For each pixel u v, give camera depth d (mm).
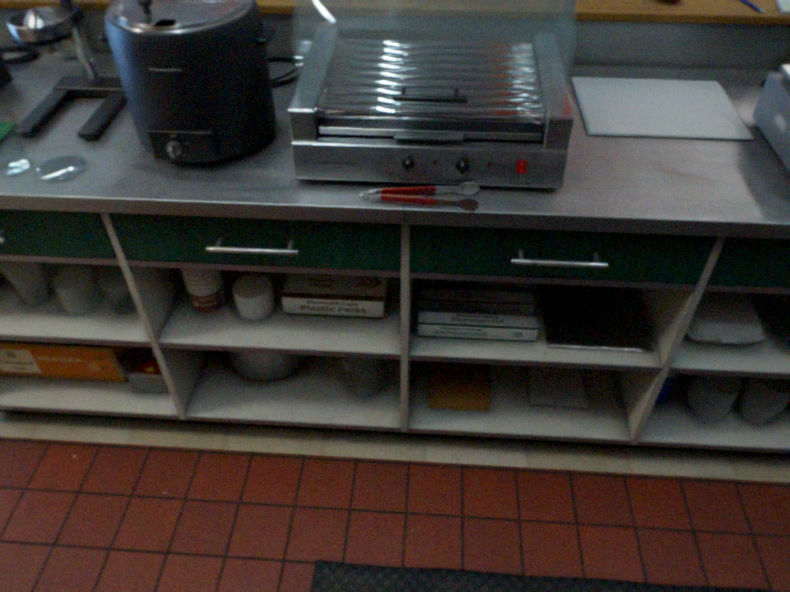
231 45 1289
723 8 1715
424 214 1328
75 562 1729
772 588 1671
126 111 1629
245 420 1921
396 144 1323
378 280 1778
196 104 1325
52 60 1853
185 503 1853
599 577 1695
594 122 1565
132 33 1243
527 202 1337
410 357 1677
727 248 1368
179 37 1237
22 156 1477
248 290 1736
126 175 1417
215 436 2017
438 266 1457
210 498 1864
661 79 1746
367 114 1322
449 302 1749
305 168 1359
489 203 1335
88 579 1696
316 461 1951
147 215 1415
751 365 1642
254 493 1875
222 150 1410
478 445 1989
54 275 1904
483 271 1458
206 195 1361
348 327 1746
